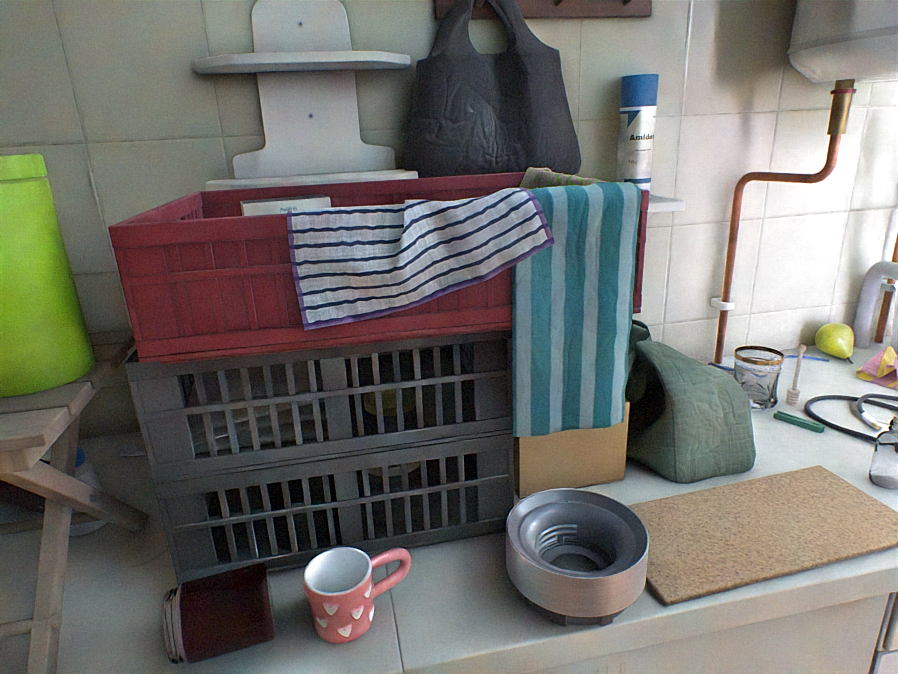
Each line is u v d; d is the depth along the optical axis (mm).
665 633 617
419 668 563
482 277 561
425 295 565
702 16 1018
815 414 980
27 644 608
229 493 827
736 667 676
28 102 860
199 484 626
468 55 890
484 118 925
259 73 898
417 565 693
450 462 878
